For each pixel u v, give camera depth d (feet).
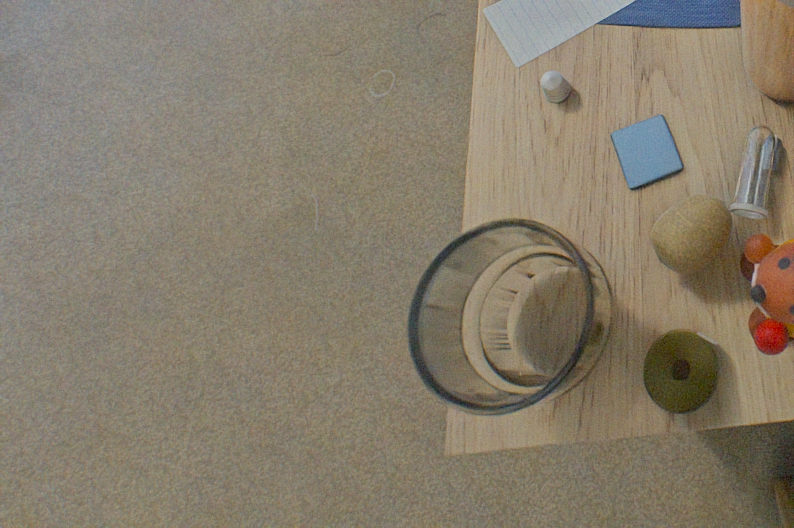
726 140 1.402
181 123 3.988
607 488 3.195
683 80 1.461
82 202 3.781
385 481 3.204
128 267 3.628
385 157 3.901
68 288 3.580
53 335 3.479
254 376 3.399
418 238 3.700
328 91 4.080
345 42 4.226
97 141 3.937
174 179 3.840
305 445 3.268
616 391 1.197
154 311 3.532
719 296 1.267
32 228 3.717
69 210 3.761
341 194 3.805
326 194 3.805
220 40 4.229
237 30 4.261
